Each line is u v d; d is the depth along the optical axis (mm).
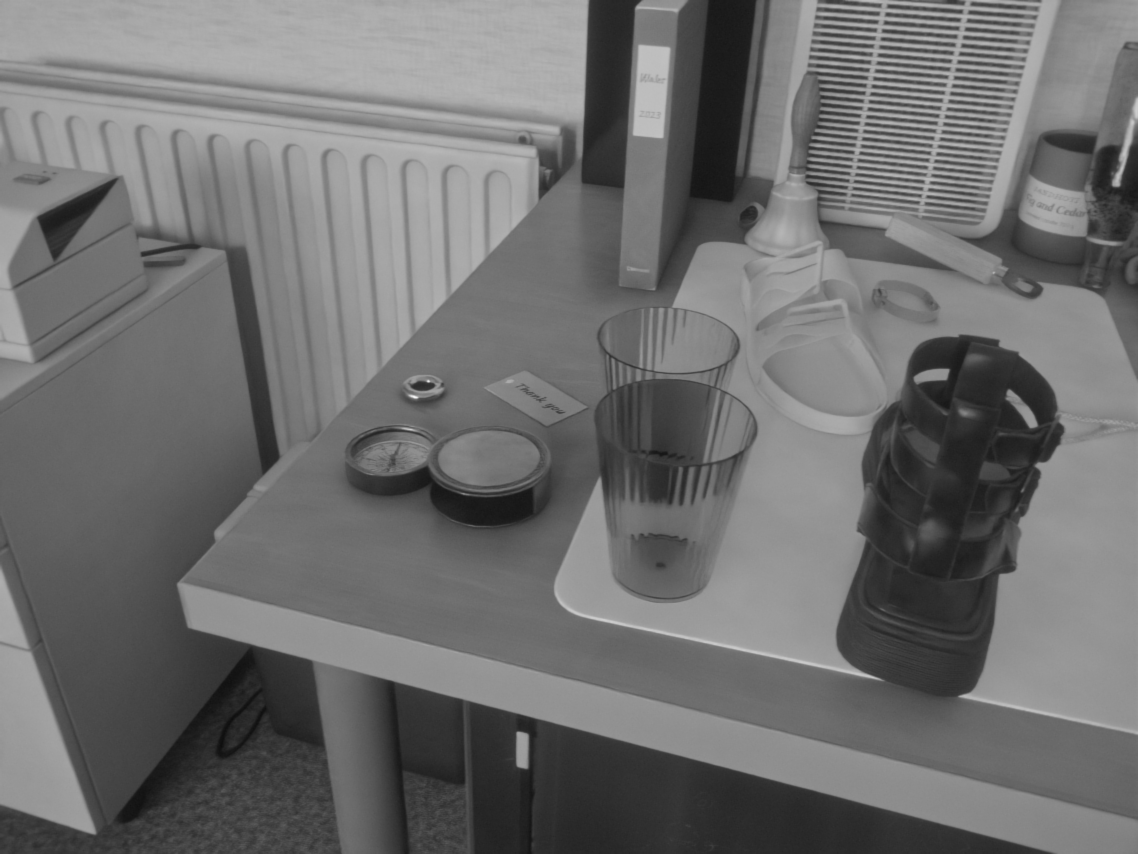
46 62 1408
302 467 660
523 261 947
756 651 530
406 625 541
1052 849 474
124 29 1345
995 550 478
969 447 438
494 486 601
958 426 436
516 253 962
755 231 987
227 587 563
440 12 1208
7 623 1003
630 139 833
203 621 576
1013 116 949
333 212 1208
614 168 1110
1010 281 913
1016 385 495
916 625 497
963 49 933
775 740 490
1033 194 968
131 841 1250
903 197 1016
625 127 1083
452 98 1260
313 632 552
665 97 808
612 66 1053
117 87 1300
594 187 1121
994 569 487
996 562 486
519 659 523
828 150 1040
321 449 678
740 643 534
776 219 967
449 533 607
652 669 519
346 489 642
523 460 625
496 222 1151
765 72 1135
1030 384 487
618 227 1024
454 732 1267
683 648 533
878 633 503
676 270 939
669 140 832
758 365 745
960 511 455
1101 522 630
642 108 817
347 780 686
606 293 894
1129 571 592
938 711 501
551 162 1179
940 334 840
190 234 1282
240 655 1420
